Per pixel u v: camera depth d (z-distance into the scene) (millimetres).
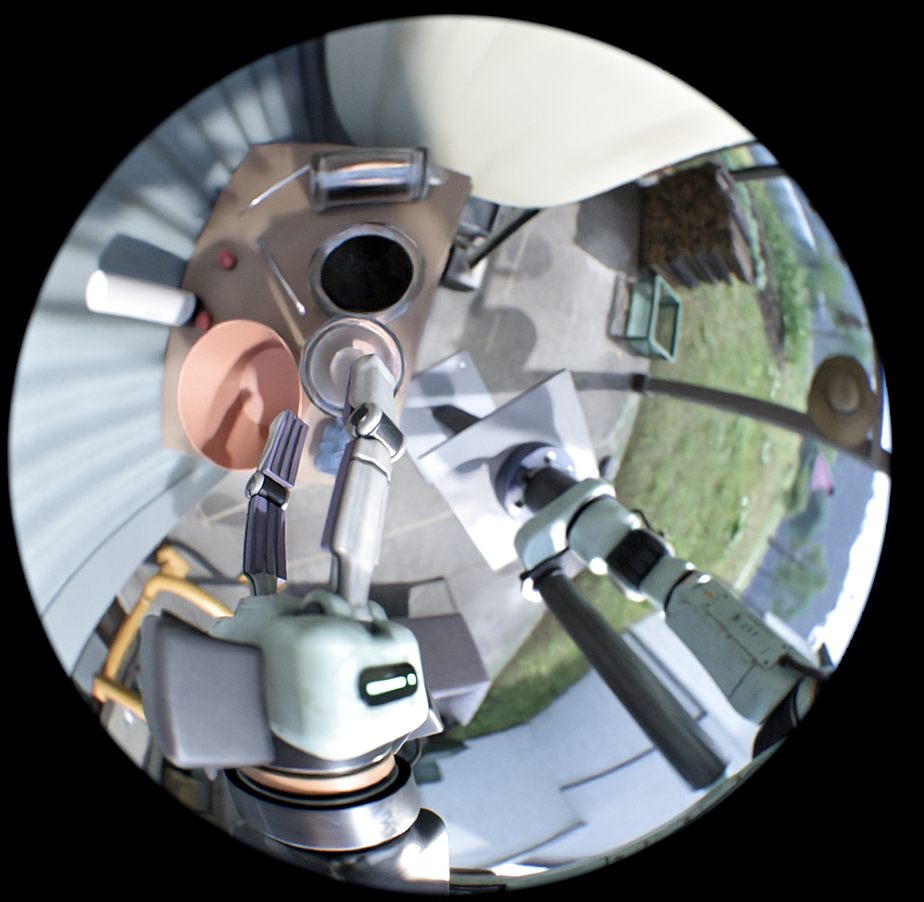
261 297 233
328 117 212
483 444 476
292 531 1141
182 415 161
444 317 1035
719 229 523
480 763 2694
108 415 129
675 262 885
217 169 108
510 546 574
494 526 542
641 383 1348
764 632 66
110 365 114
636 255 1146
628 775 1226
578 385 1310
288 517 1115
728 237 492
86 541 84
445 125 186
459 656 921
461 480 487
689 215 666
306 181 187
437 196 242
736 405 755
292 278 237
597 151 164
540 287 1089
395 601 1441
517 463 460
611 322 1248
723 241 528
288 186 182
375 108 144
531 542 336
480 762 2723
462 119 169
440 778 2020
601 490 343
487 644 1864
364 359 93
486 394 1178
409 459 1192
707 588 149
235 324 160
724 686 66
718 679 76
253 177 154
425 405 1122
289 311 251
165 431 234
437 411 1144
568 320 1179
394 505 1242
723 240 525
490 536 548
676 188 667
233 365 226
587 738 2326
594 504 333
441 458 463
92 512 103
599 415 1412
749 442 2860
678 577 180
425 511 1296
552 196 315
